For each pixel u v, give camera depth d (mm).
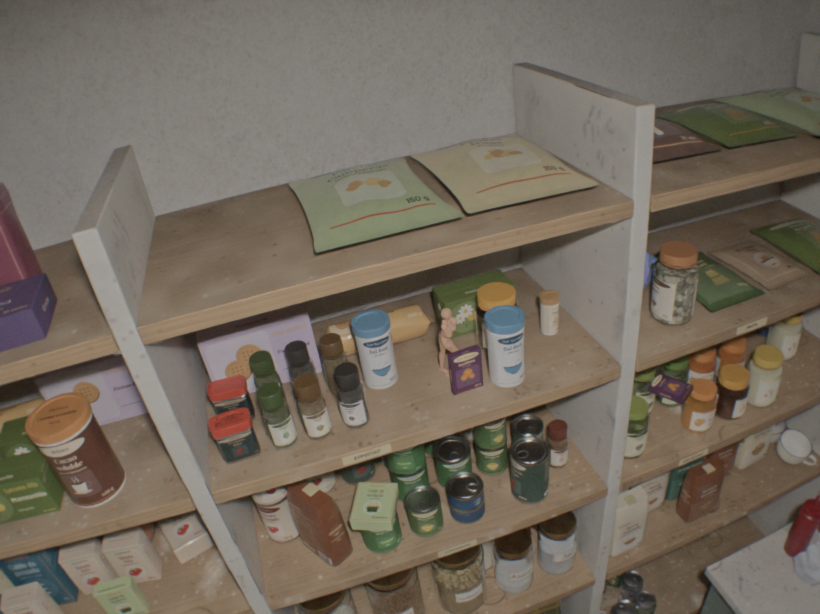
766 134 933
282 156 1032
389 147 1081
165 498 846
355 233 771
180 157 979
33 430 774
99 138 922
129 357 711
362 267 744
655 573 1741
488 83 1074
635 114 757
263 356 937
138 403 1004
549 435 1159
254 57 936
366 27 965
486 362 1026
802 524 1247
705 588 1665
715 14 1130
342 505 1183
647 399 1241
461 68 1046
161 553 1121
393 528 1057
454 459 1147
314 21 936
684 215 1365
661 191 831
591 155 892
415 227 770
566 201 836
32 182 918
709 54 1173
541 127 1021
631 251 864
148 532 1140
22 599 914
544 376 976
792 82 1271
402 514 1147
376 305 1237
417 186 830
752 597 1246
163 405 758
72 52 844
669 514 1419
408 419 932
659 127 938
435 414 934
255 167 1027
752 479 1460
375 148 1075
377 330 936
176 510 845
